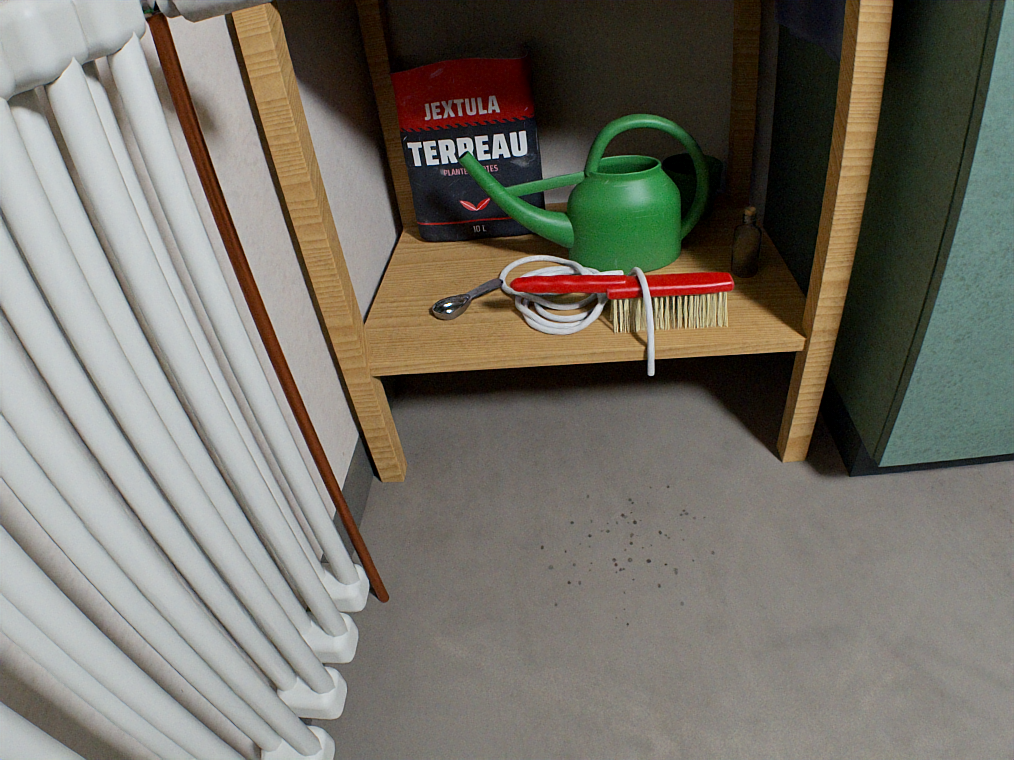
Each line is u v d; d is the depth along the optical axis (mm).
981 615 659
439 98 913
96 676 269
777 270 897
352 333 782
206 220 541
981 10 435
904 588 710
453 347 832
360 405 859
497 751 630
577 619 747
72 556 307
